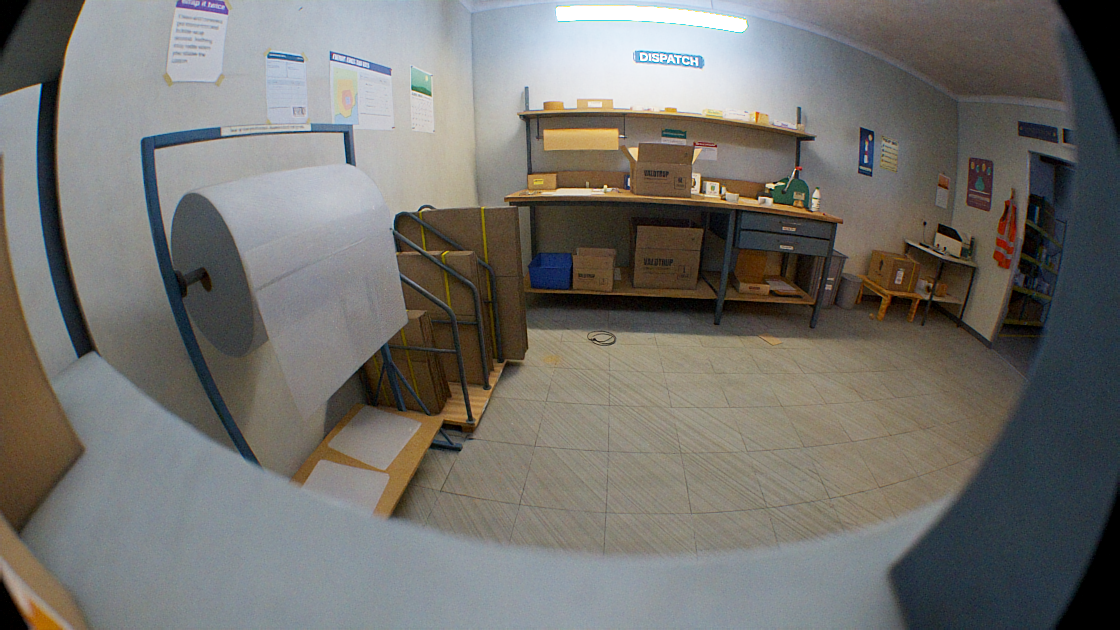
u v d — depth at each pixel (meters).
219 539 0.072
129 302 0.436
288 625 0.054
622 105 2.454
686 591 0.072
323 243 0.661
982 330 1.594
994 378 1.126
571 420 1.540
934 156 1.814
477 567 0.084
